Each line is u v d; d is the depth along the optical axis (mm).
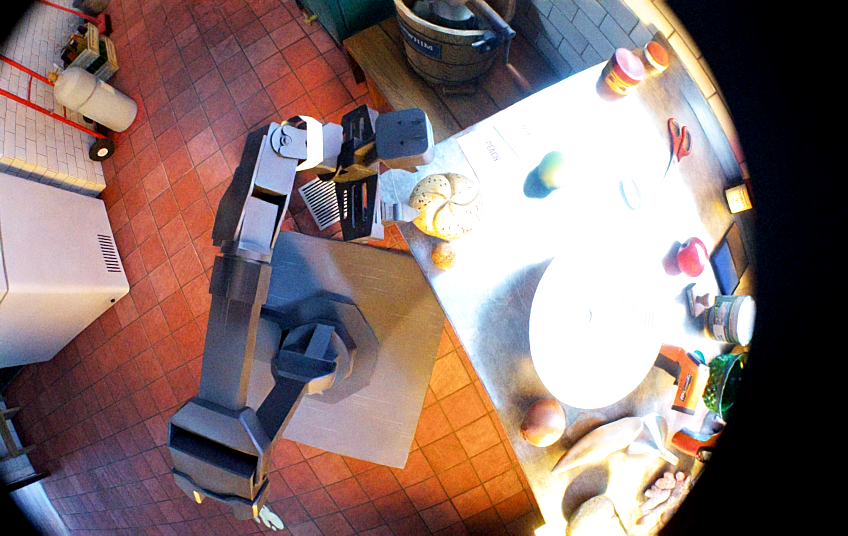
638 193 487
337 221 1502
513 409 515
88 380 1708
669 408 452
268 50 1609
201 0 1726
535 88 950
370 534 1400
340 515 1429
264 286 319
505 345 524
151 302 1637
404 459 692
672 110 475
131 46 1802
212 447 307
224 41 1662
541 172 488
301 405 734
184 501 1566
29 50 1227
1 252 884
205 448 304
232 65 1638
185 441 306
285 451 1488
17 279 927
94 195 1726
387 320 715
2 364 1283
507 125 537
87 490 1712
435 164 557
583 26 675
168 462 1590
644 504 420
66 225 1321
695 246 410
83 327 1642
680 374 369
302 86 1566
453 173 517
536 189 528
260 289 312
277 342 693
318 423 726
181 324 1600
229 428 293
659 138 483
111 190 1728
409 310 709
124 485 1645
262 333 699
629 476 457
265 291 323
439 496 1364
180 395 1588
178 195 1641
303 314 733
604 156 507
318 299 730
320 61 1558
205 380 306
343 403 720
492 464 1336
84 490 1719
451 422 1381
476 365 530
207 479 297
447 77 930
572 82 519
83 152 1615
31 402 1836
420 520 1368
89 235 1465
